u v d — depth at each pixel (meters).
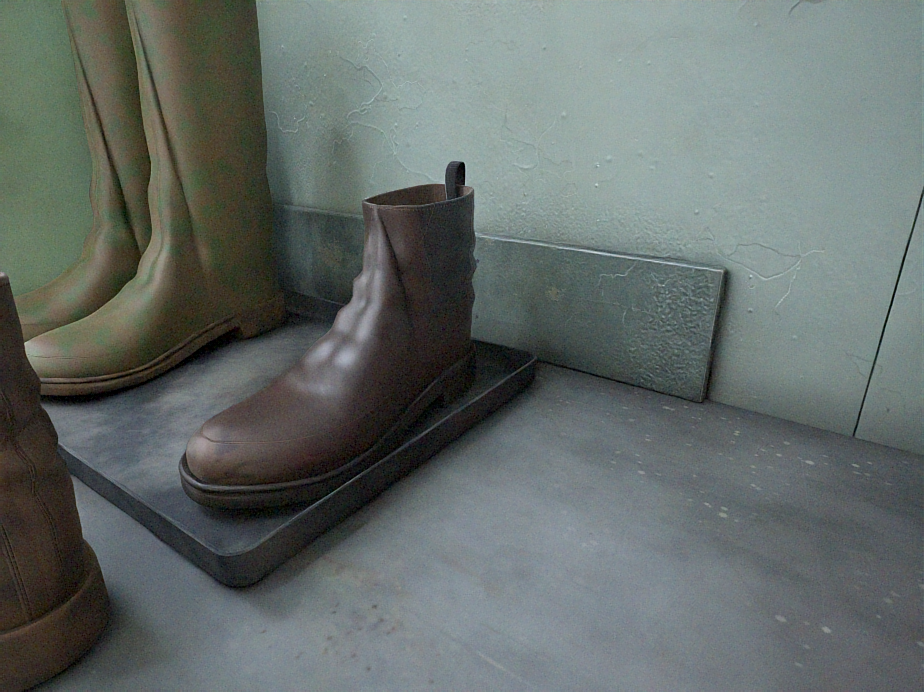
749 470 0.445
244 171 0.628
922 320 0.442
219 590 0.329
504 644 0.298
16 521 0.248
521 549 0.362
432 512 0.395
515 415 0.523
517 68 0.567
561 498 0.411
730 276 0.511
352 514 0.392
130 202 0.673
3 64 0.651
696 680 0.280
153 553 0.356
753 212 0.486
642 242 0.547
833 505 0.406
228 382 0.571
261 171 0.654
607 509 0.400
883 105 0.418
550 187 0.584
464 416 0.477
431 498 0.409
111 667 0.283
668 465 0.451
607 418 0.519
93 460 0.442
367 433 0.427
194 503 0.395
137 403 0.528
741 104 0.468
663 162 0.516
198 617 0.311
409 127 0.661
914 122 0.411
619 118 0.526
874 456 0.466
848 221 0.450
